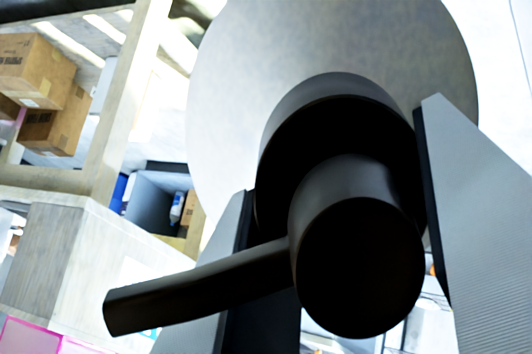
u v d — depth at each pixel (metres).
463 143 0.084
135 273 2.072
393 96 0.110
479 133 0.083
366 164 0.084
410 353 3.260
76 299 1.861
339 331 0.081
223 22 0.121
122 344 2.033
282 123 0.095
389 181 0.082
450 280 0.069
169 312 0.086
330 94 0.094
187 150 0.131
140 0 2.169
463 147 0.083
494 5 1.931
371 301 0.079
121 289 0.089
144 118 2.539
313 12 0.114
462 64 0.121
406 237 0.077
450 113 0.090
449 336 3.526
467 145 0.083
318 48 0.111
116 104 2.025
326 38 0.112
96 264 1.924
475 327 0.063
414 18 0.116
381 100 0.095
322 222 0.076
